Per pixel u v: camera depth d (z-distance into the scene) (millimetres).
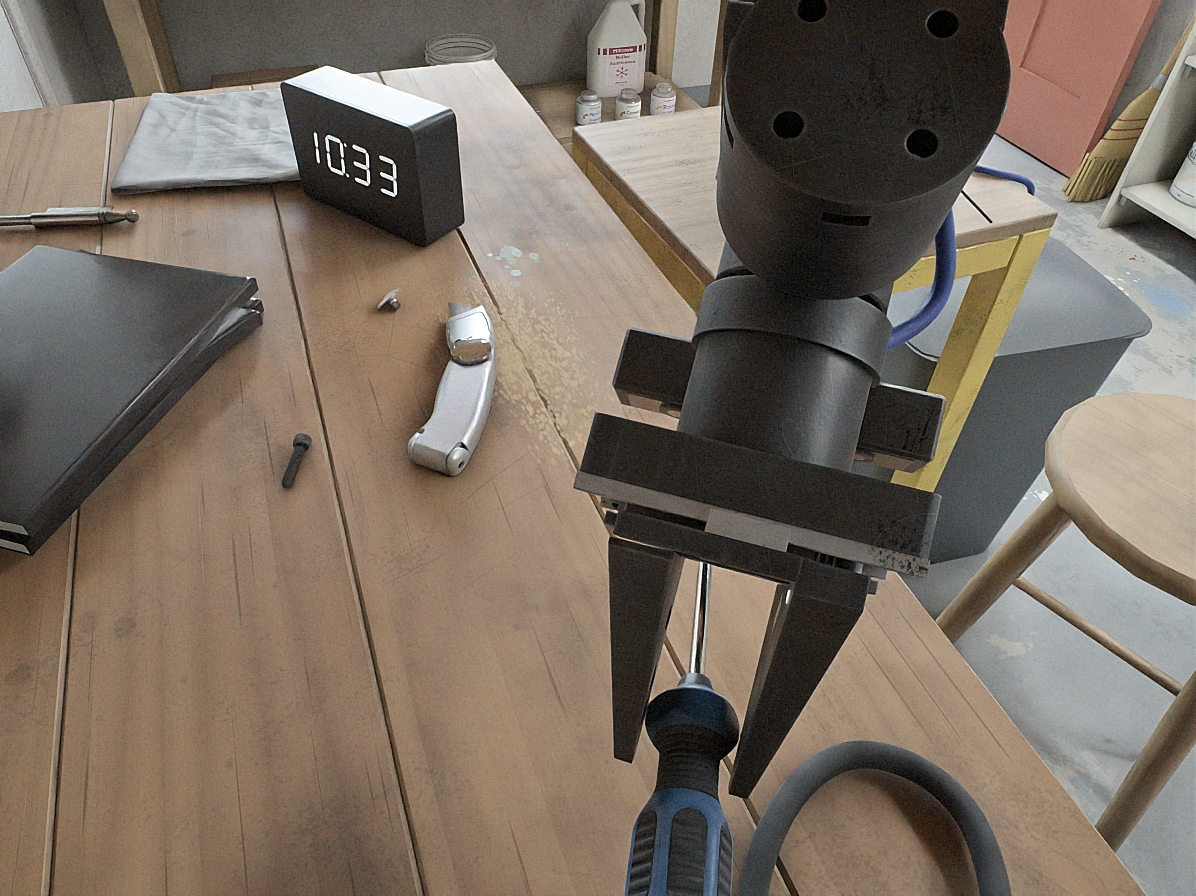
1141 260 2444
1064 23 2704
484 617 411
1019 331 1167
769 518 232
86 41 2247
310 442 487
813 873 329
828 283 219
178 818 336
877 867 332
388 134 603
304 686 380
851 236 191
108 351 506
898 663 400
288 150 762
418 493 468
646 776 356
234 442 493
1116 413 974
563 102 2630
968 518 1496
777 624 254
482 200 714
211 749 357
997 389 1235
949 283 284
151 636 396
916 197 175
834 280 217
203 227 668
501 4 2606
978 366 857
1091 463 911
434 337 573
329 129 640
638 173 768
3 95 1431
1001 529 1665
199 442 492
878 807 349
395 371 545
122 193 700
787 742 369
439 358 556
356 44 2532
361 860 327
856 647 405
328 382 535
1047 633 1489
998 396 1248
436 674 387
